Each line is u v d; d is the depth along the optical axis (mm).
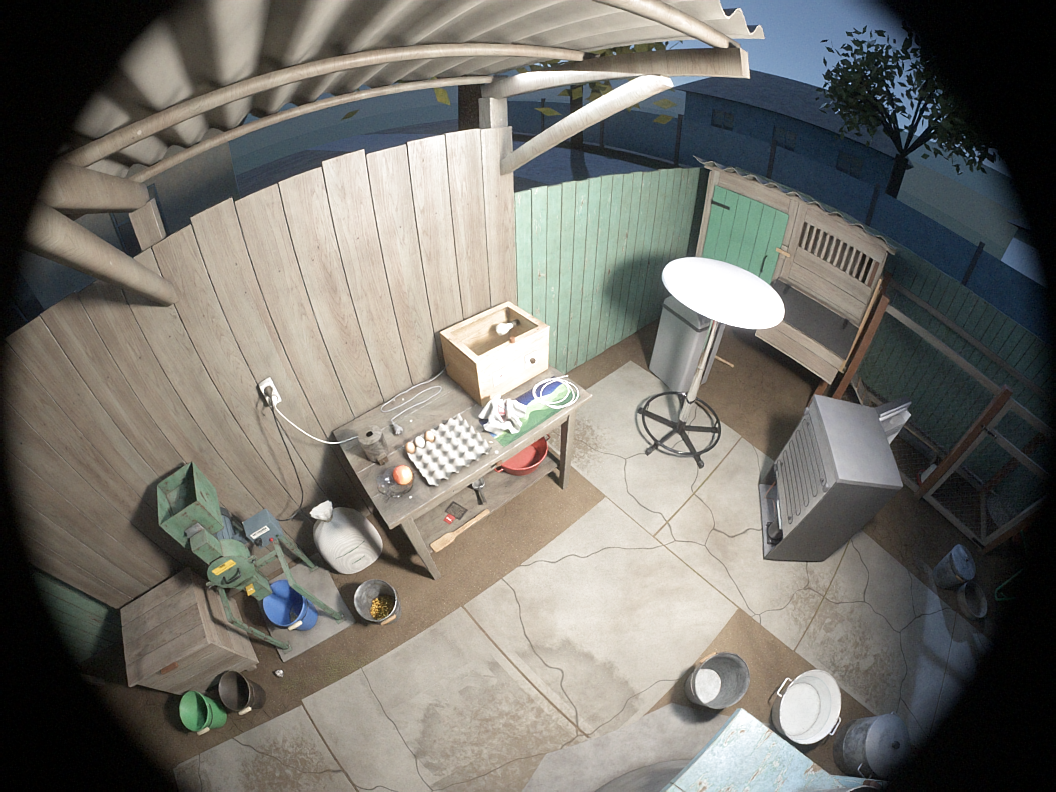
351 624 1691
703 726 1268
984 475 1797
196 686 1116
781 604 1691
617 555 2033
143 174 632
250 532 1242
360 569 1906
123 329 793
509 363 1764
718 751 723
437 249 1588
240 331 1169
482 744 1286
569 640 1695
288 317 1289
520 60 1090
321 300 1355
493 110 1360
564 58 903
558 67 1020
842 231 1883
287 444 1561
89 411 769
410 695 1453
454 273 1719
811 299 2266
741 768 659
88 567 882
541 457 2246
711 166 2438
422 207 1425
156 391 986
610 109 997
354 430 1698
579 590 1894
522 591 1897
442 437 1653
